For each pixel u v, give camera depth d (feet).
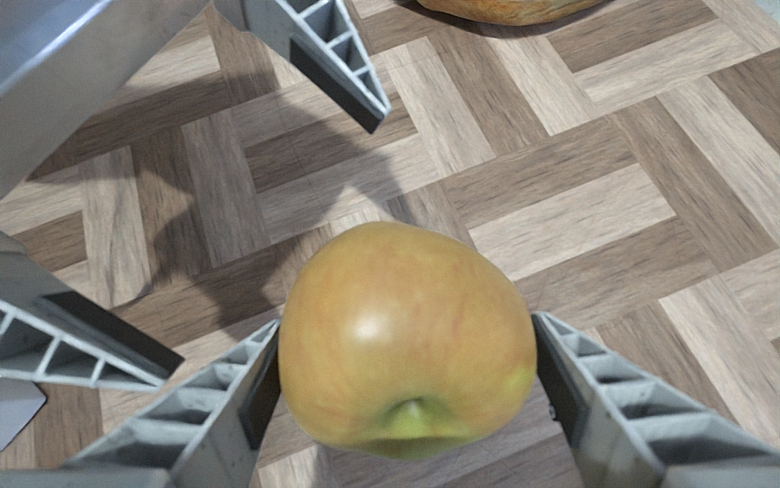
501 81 0.862
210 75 0.939
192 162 0.854
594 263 0.704
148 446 0.222
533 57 0.878
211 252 0.775
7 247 0.281
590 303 0.680
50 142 0.316
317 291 0.242
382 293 0.229
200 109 0.905
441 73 0.883
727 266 0.683
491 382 0.236
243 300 0.735
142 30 0.294
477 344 0.228
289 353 0.244
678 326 0.656
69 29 0.243
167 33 0.345
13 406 0.638
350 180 0.806
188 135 0.881
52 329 0.234
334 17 0.311
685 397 0.212
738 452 0.187
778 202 0.715
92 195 0.846
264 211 0.797
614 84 0.835
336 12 0.303
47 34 0.238
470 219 0.754
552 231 0.732
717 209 0.720
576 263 0.707
